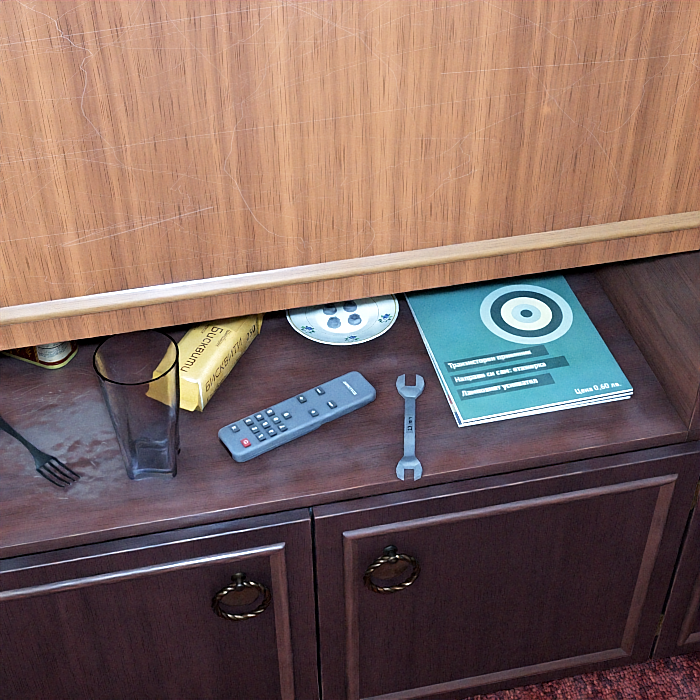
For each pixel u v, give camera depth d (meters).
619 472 1.313
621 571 1.441
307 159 0.957
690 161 1.044
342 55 0.903
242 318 1.398
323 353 1.424
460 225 1.035
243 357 1.420
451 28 0.907
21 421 1.343
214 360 1.345
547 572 1.409
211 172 0.946
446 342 1.419
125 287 1.002
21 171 0.909
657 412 1.345
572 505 1.334
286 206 0.983
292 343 1.438
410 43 0.908
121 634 1.311
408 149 0.972
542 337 1.425
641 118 1.002
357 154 0.964
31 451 1.294
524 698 1.614
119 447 1.311
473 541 1.338
